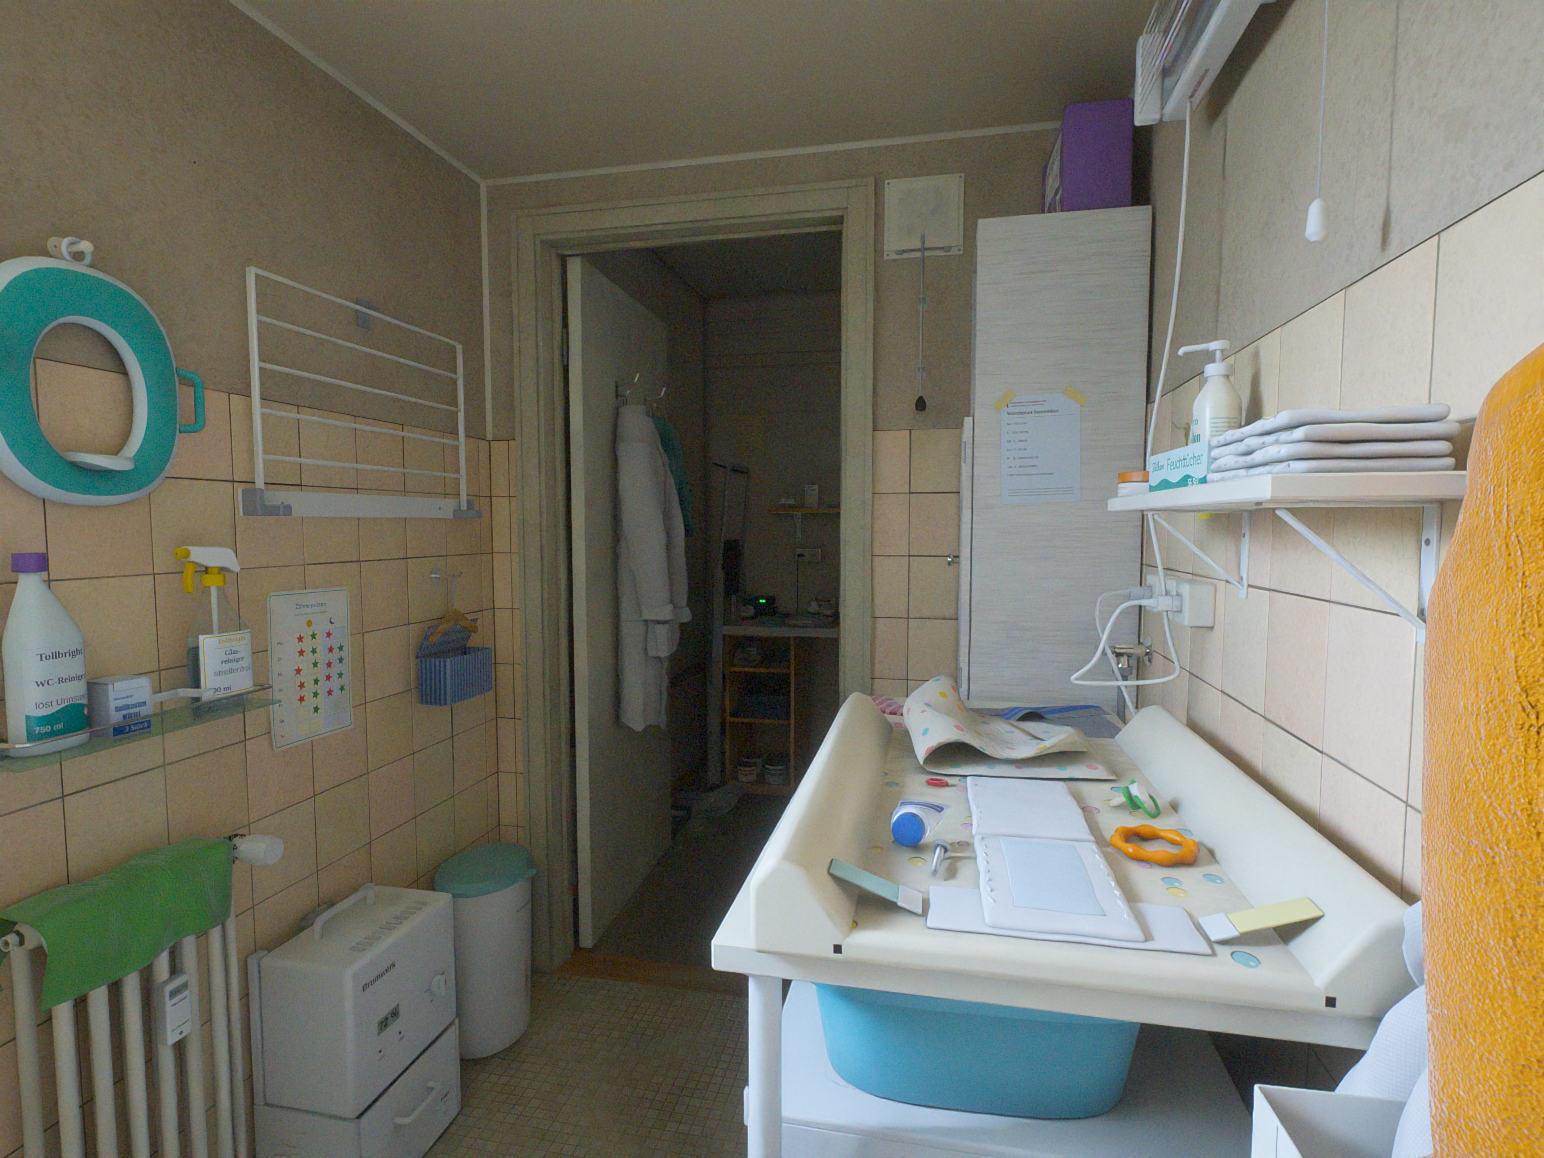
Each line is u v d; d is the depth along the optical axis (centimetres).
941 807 90.3
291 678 153.5
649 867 289.5
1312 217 71.3
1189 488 75.8
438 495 197.7
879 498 197.8
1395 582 68.6
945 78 165.5
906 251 191.8
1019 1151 71.7
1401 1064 54.6
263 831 148.0
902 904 67.5
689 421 389.5
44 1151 109.1
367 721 174.4
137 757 124.7
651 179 205.2
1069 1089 74.2
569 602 267.6
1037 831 83.3
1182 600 115.7
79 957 104.2
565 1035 198.8
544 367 215.6
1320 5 85.4
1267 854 72.4
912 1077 76.4
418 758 191.6
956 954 63.0
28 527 109.4
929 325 193.0
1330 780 79.4
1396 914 56.9
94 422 117.6
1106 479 156.1
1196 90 109.4
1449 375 61.5
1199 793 90.1
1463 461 59.7
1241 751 103.2
